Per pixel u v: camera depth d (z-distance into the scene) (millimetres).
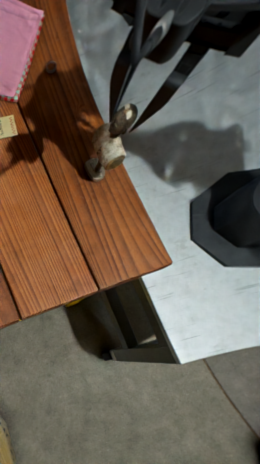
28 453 965
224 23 371
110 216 560
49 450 966
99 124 597
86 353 1023
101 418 982
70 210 563
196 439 970
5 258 546
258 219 575
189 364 1013
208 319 616
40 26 631
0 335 1038
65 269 541
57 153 586
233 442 970
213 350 604
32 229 557
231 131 692
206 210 651
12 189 573
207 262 639
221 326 613
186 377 1005
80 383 1004
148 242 549
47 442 970
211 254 635
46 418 984
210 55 722
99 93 720
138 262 542
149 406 988
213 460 961
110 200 566
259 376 1005
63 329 1039
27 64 618
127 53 398
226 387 998
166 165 683
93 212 562
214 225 644
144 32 312
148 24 308
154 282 632
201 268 636
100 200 566
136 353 775
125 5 385
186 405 988
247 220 586
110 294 850
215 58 721
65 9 638
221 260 630
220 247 635
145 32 312
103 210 562
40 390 1001
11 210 565
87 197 568
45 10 639
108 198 567
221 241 637
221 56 721
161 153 689
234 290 626
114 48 737
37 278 538
